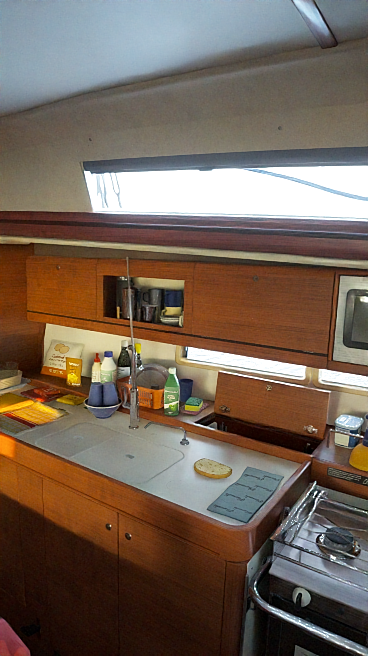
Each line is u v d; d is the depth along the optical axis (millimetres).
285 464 1573
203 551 1218
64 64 1034
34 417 1926
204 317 1880
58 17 827
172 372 1911
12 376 2403
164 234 1366
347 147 1020
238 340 1803
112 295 2301
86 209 1551
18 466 1665
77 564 1543
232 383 1947
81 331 2507
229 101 1068
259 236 1203
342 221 1089
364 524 1368
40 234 1664
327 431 1808
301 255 1178
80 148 1416
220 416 2140
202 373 2179
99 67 1041
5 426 1808
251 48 904
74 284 2294
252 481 1437
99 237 1513
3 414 1940
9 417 1913
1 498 1765
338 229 1092
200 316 1890
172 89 1095
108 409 1911
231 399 1949
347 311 1550
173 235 1350
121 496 1362
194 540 1222
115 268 2123
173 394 1919
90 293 2238
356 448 1511
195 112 1135
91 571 1505
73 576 1566
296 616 1046
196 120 1154
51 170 1540
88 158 1430
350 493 1495
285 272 1660
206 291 1858
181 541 1258
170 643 1338
